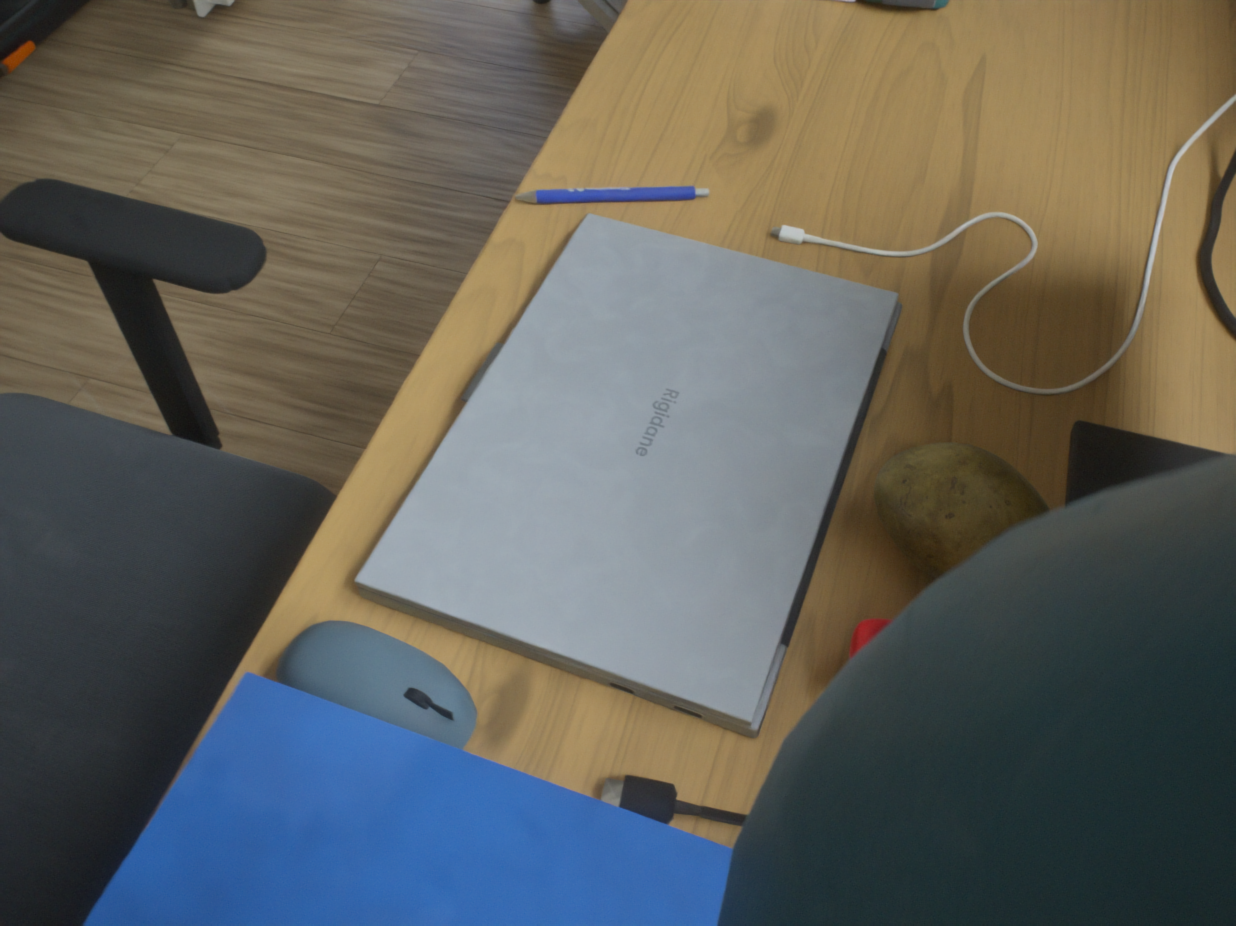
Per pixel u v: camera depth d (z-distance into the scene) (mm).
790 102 887
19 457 1012
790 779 121
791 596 583
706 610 578
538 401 666
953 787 91
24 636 900
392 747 471
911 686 106
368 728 476
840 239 786
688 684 552
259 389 1683
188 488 993
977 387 700
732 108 882
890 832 95
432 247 1884
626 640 567
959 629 107
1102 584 92
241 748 470
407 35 2284
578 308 715
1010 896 81
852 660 140
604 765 545
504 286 754
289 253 1872
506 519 613
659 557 598
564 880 437
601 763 546
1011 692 91
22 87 2164
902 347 721
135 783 824
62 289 1815
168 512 976
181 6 2340
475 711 552
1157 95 897
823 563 618
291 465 1594
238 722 478
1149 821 73
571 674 575
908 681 107
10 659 886
